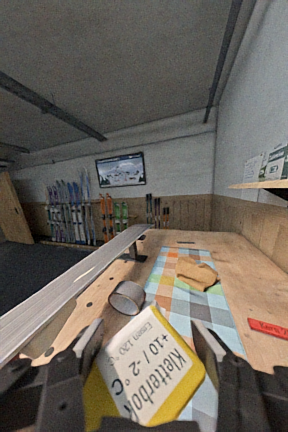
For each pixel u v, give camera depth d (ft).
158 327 0.290
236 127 3.062
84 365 0.225
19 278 5.445
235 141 3.123
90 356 0.250
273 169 1.265
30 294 4.499
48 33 2.443
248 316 1.032
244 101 2.635
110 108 4.703
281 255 1.593
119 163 6.800
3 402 0.165
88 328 0.290
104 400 0.226
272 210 1.762
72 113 4.855
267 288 1.297
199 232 3.060
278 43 1.652
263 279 1.423
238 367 0.189
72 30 2.421
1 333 0.596
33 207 10.301
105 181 7.399
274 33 1.729
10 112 4.588
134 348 0.268
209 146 5.340
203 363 0.258
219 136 4.682
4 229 10.193
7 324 0.637
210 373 0.230
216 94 4.323
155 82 3.695
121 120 5.525
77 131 6.240
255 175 2.175
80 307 1.210
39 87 3.624
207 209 6.092
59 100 4.160
